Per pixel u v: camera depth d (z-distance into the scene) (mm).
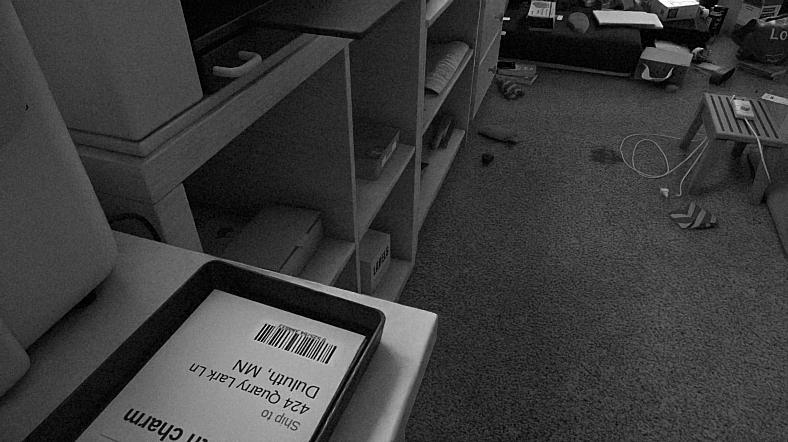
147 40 365
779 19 2549
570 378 1144
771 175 1724
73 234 286
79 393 250
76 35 335
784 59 2699
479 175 1800
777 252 1483
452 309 1304
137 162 381
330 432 246
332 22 449
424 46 1096
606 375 1151
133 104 365
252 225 844
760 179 1619
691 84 2435
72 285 293
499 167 1842
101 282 338
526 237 1532
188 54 408
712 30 2892
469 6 1642
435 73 1475
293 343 291
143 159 385
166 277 342
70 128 398
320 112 759
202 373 275
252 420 253
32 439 231
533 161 1876
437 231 1553
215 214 960
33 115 250
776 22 2538
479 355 1192
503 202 1673
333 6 488
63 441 245
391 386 277
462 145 1951
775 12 2819
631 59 2409
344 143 778
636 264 1440
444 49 1647
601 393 1114
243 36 467
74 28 332
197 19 454
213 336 295
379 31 1033
